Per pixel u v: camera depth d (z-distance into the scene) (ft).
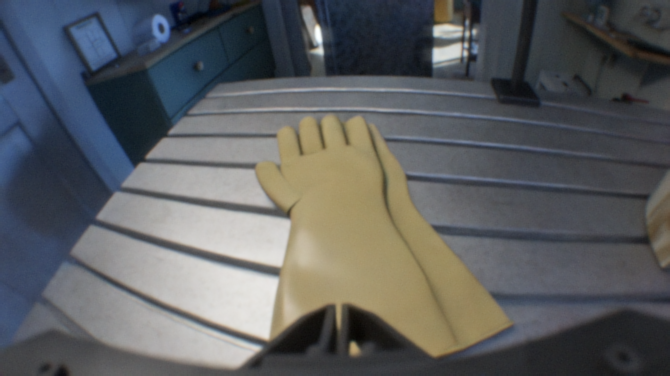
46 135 2.154
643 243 0.547
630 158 0.737
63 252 2.403
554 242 0.593
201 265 0.702
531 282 0.537
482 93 1.147
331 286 0.577
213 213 0.835
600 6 2.146
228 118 1.258
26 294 1.908
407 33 4.508
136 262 0.727
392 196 0.778
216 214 0.831
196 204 0.932
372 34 4.678
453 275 0.573
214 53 3.133
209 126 1.235
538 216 0.658
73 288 0.667
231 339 0.587
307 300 0.553
